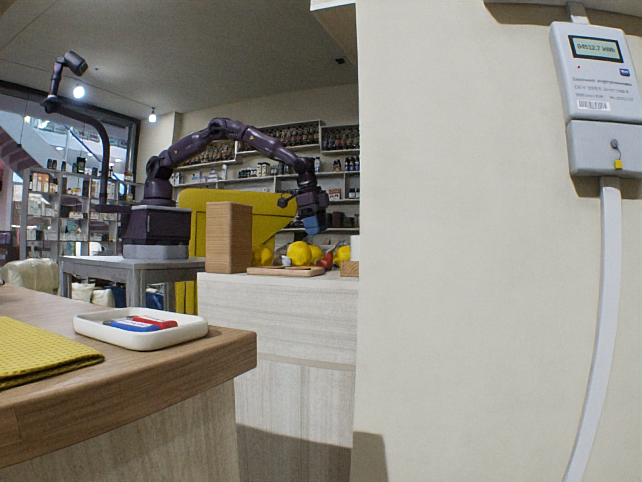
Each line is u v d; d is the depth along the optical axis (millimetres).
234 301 928
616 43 396
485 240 547
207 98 5764
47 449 149
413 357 587
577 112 436
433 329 576
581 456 445
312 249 1357
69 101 5096
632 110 397
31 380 166
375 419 609
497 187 540
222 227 950
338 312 827
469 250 557
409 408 587
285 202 1188
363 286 621
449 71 564
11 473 141
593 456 452
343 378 821
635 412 427
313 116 5447
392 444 596
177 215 1332
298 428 862
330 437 830
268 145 1134
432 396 573
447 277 570
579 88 432
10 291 472
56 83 898
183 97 5651
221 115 6075
